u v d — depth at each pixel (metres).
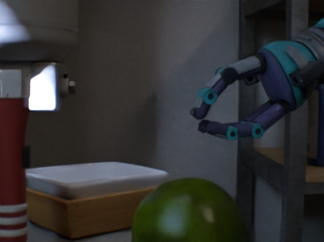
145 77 1.335
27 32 0.816
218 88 0.557
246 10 1.281
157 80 1.338
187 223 0.319
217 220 0.324
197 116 0.555
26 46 0.829
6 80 0.384
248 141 1.330
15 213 0.396
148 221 0.329
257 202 1.380
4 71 0.383
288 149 0.965
